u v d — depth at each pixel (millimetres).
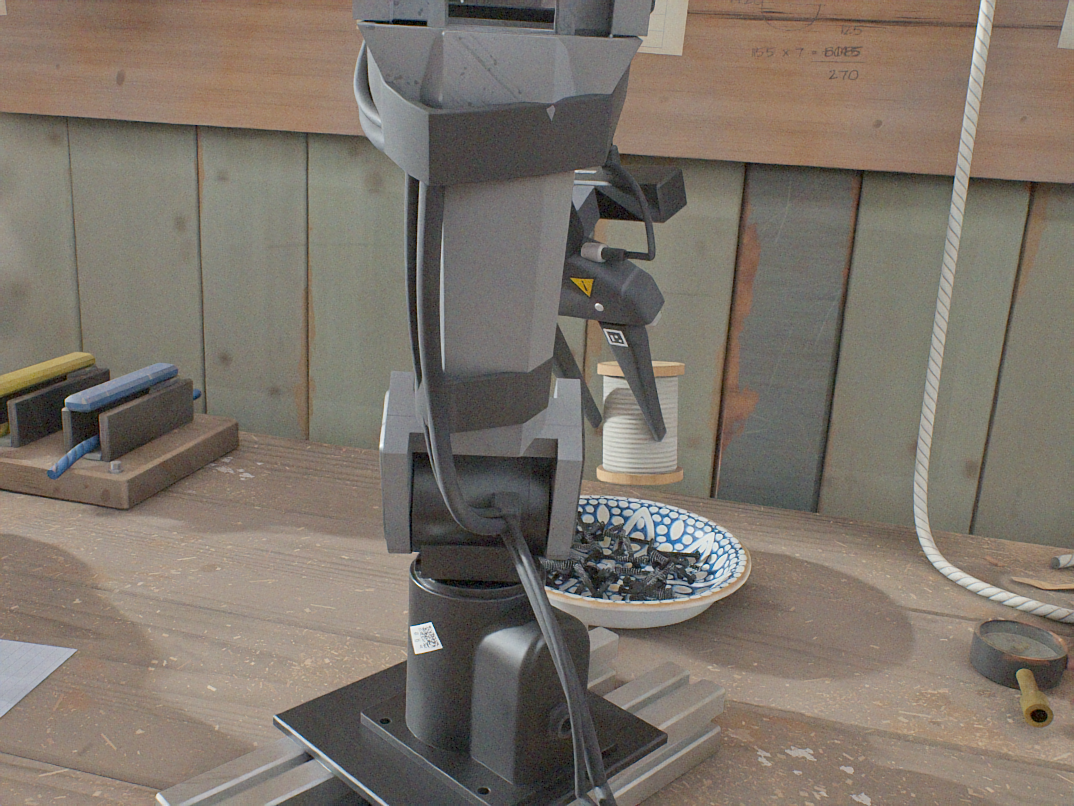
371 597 739
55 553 779
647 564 804
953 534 911
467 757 482
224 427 996
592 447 1030
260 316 1088
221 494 909
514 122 286
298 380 1095
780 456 983
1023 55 830
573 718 420
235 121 1017
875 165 879
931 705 642
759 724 613
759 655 690
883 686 660
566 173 312
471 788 460
